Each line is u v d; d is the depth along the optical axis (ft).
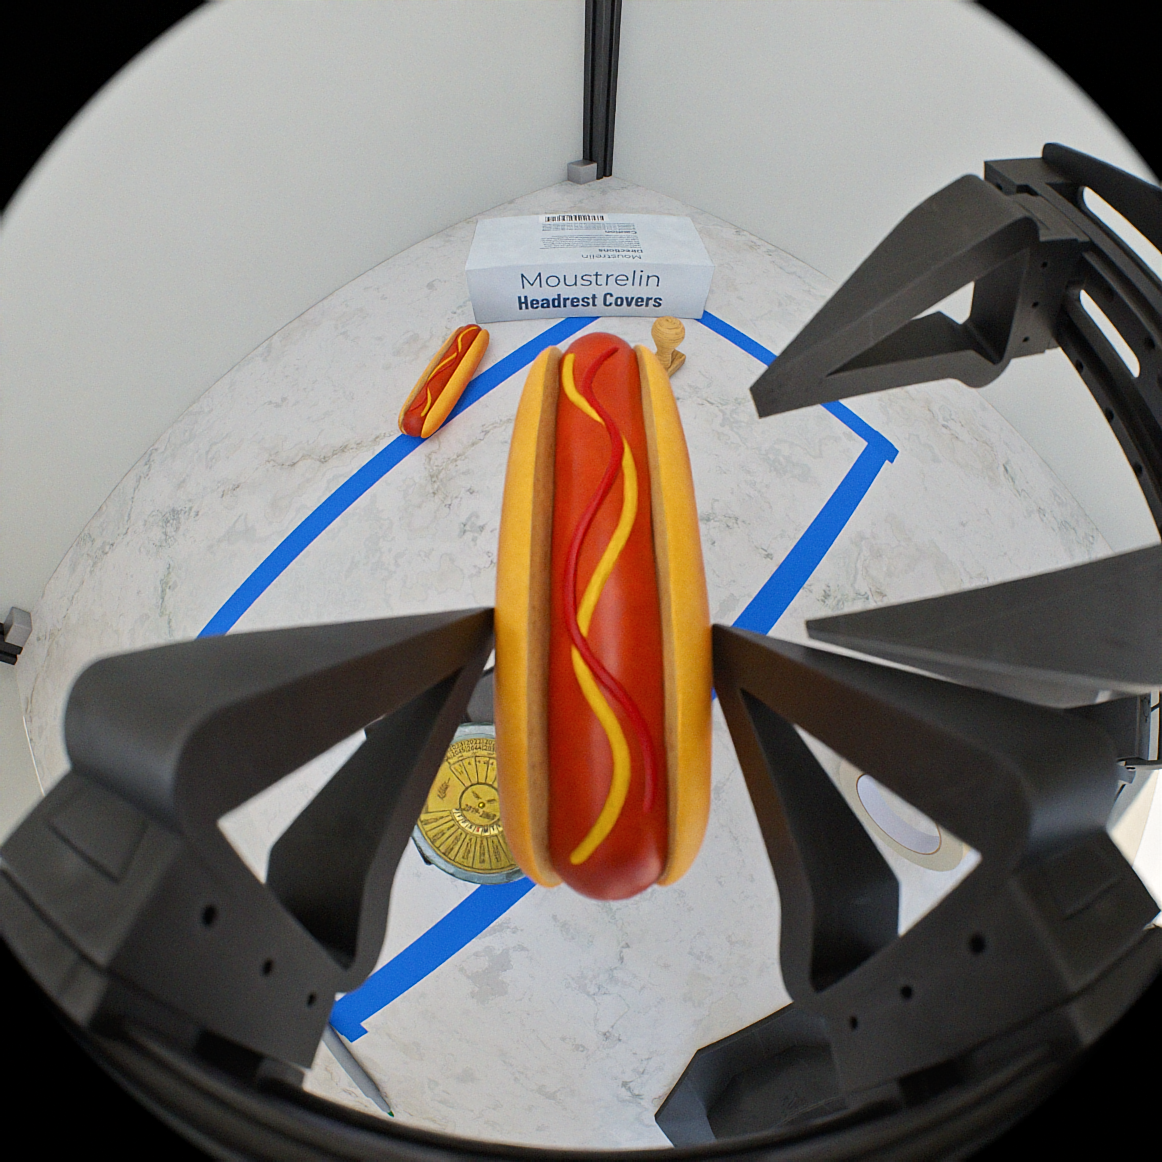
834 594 1.126
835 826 0.183
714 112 1.308
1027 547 1.209
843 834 0.179
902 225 0.196
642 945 0.822
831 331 0.241
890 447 1.313
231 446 1.268
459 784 0.836
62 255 0.499
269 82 0.623
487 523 1.171
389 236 1.547
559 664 0.279
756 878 0.878
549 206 1.806
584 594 0.284
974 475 1.303
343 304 1.523
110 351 0.887
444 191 1.543
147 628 1.030
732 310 1.515
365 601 1.090
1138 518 1.033
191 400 1.339
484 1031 0.720
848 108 0.935
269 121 0.753
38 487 0.859
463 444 1.258
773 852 0.194
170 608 1.058
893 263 0.204
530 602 0.285
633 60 1.242
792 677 0.201
